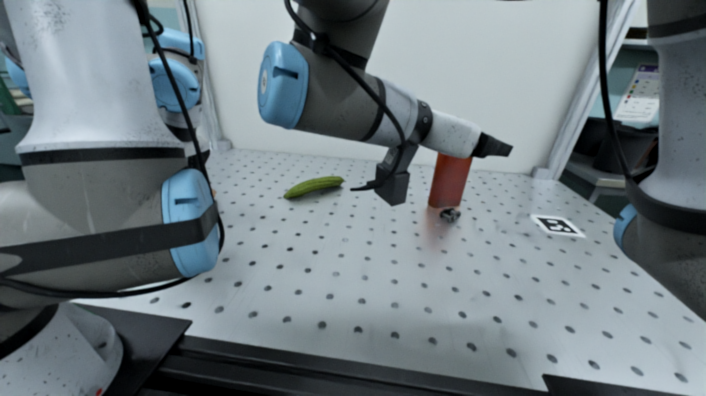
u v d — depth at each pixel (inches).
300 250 19.75
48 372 7.90
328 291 16.32
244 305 15.06
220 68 36.04
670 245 8.05
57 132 5.98
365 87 7.25
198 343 11.29
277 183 30.43
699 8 5.54
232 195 27.16
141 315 12.10
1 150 60.58
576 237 23.38
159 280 7.65
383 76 33.97
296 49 7.43
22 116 55.45
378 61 33.23
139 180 6.71
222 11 32.78
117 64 6.64
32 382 7.60
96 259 6.37
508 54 31.17
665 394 10.20
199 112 17.98
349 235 21.83
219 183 29.87
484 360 12.90
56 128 6.02
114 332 10.40
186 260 7.36
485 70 32.24
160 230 6.78
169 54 13.52
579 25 29.09
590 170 45.16
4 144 59.67
